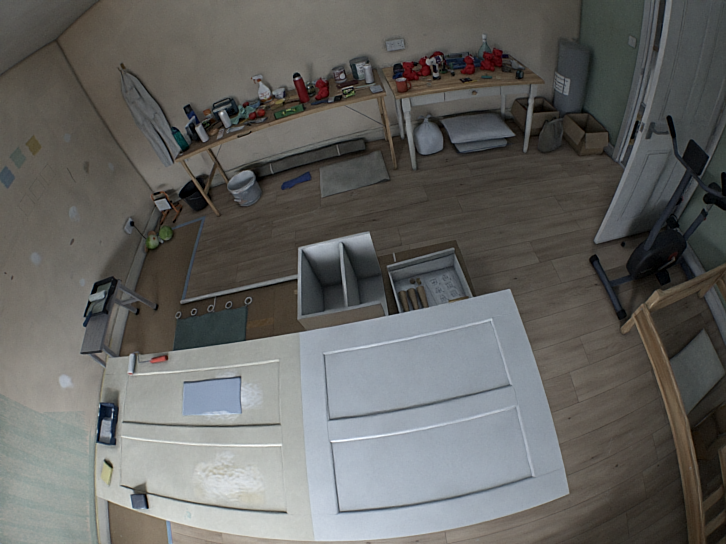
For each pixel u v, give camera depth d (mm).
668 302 1339
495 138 2576
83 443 1454
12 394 966
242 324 1815
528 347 994
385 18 2076
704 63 740
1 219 1083
